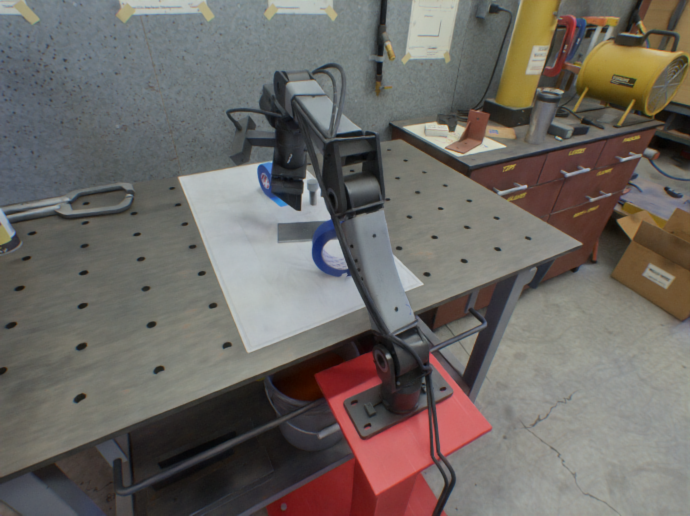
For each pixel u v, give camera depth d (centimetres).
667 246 190.7
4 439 46.9
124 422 49.2
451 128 146.5
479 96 171.8
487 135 146.0
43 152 104.9
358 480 86.6
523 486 128.1
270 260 77.8
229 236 84.2
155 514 91.1
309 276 74.2
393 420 61.6
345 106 142.0
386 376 58.2
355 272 55.1
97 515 70.1
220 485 96.8
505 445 139.2
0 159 101.2
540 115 133.6
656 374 167.5
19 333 60.2
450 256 81.5
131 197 93.9
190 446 104.5
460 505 122.7
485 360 115.0
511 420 147.3
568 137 146.0
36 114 99.7
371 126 152.5
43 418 49.2
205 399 53.3
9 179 104.5
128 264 75.1
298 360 58.8
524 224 93.5
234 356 58.3
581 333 185.6
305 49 123.6
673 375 167.5
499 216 96.2
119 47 100.4
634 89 154.3
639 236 201.8
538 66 144.9
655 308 202.2
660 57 148.3
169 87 110.9
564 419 148.5
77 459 129.6
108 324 62.4
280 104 67.8
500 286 99.6
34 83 96.1
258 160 137.0
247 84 120.9
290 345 60.4
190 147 123.1
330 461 103.6
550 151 141.3
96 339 59.9
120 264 75.0
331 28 124.0
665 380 165.2
